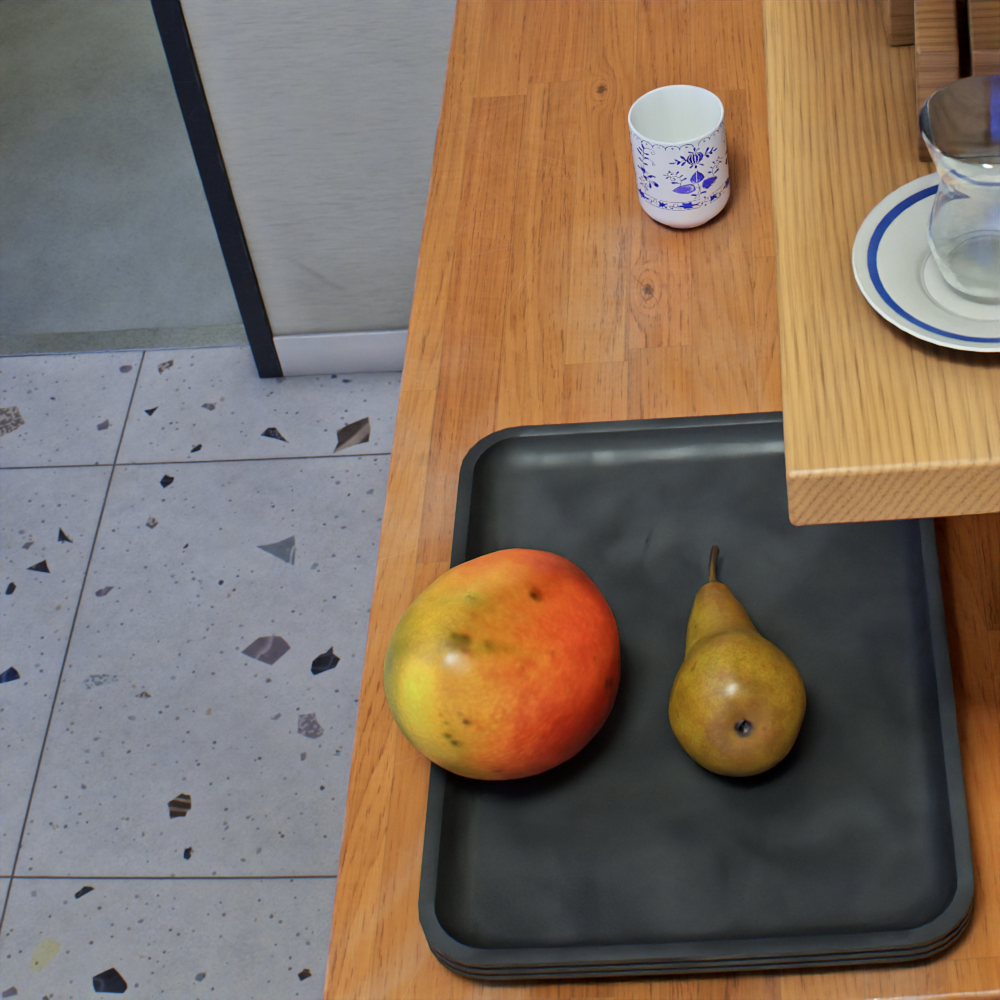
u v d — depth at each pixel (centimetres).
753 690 104.6
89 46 327.2
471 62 164.1
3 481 252.7
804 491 79.6
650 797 107.8
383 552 124.8
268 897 204.1
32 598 237.3
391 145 242.9
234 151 243.0
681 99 146.3
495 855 105.4
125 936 200.7
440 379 136.4
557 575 106.8
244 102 238.6
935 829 104.7
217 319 274.5
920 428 80.4
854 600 117.6
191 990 195.5
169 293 279.2
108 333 273.1
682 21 166.7
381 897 105.5
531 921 102.2
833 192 92.0
